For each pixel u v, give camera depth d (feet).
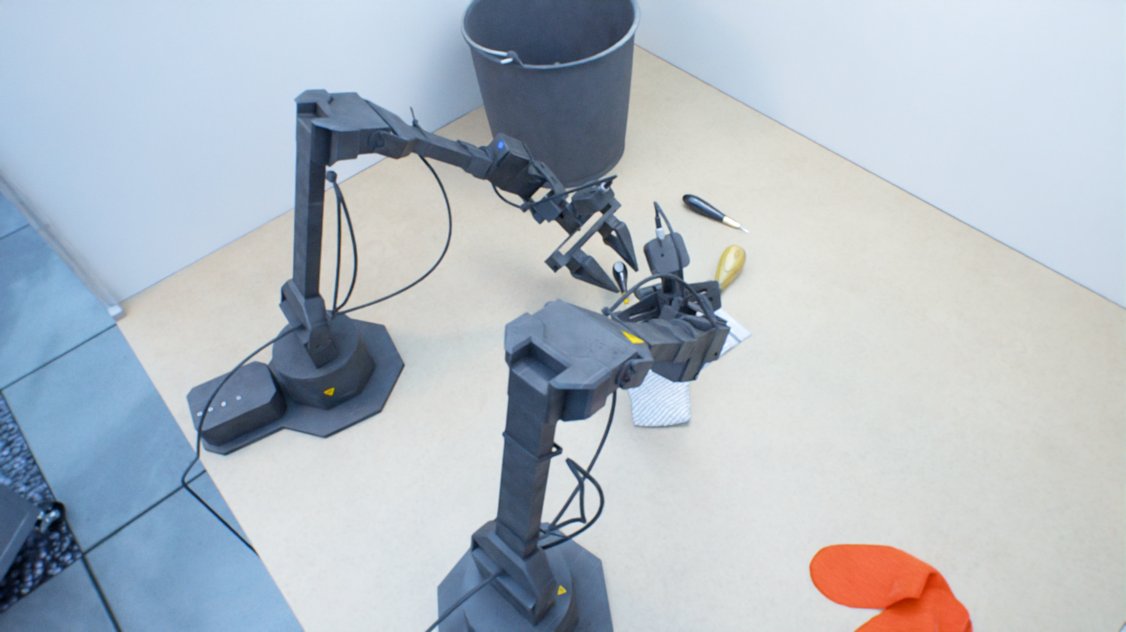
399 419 3.477
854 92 4.101
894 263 3.875
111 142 3.548
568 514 3.131
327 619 2.927
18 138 3.285
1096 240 3.526
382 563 3.052
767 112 4.682
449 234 3.394
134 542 6.347
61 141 3.404
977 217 3.943
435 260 4.105
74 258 3.688
